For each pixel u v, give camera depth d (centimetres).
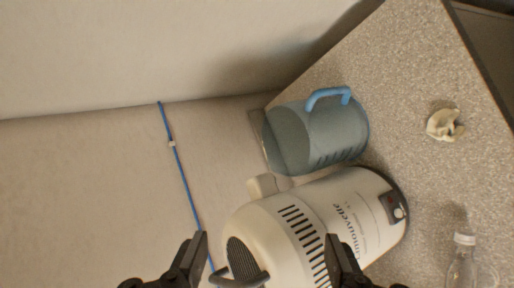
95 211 57.7
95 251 55.5
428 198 51.5
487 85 41.2
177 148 71.0
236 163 78.2
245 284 36.3
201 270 16.4
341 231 44.0
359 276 13.4
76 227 55.2
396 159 55.0
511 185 41.0
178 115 74.1
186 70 61.1
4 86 45.7
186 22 46.1
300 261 38.0
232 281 38.7
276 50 66.8
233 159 78.1
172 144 68.5
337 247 15.9
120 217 59.6
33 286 49.3
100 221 57.5
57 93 52.6
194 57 57.2
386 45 51.8
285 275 37.3
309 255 39.0
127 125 66.6
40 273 50.4
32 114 56.5
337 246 16.0
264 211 42.5
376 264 64.7
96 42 43.3
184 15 44.4
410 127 51.4
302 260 38.1
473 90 42.3
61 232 53.8
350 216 46.4
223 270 48.9
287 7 51.9
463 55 42.4
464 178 45.9
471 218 46.3
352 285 13.0
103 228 57.4
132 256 58.3
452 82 44.4
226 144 78.6
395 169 55.6
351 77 59.4
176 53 53.6
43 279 50.3
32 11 34.4
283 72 81.6
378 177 56.0
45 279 50.4
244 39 57.3
